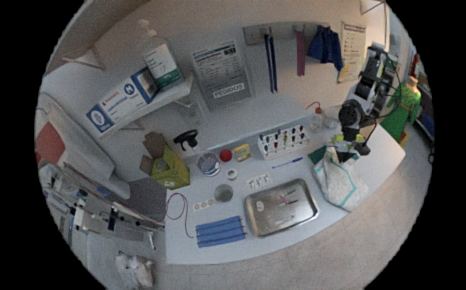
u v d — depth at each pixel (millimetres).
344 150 355
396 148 337
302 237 305
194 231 402
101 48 210
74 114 290
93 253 691
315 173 428
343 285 311
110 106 239
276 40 347
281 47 366
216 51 338
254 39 325
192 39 302
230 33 313
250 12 275
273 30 310
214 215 439
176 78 286
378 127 463
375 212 647
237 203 456
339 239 670
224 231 364
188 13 245
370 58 240
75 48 112
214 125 537
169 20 244
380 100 1271
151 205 1013
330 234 741
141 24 163
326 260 585
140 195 841
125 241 994
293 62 411
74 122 287
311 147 537
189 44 310
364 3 187
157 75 261
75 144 307
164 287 594
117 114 260
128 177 653
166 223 439
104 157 463
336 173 384
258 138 586
